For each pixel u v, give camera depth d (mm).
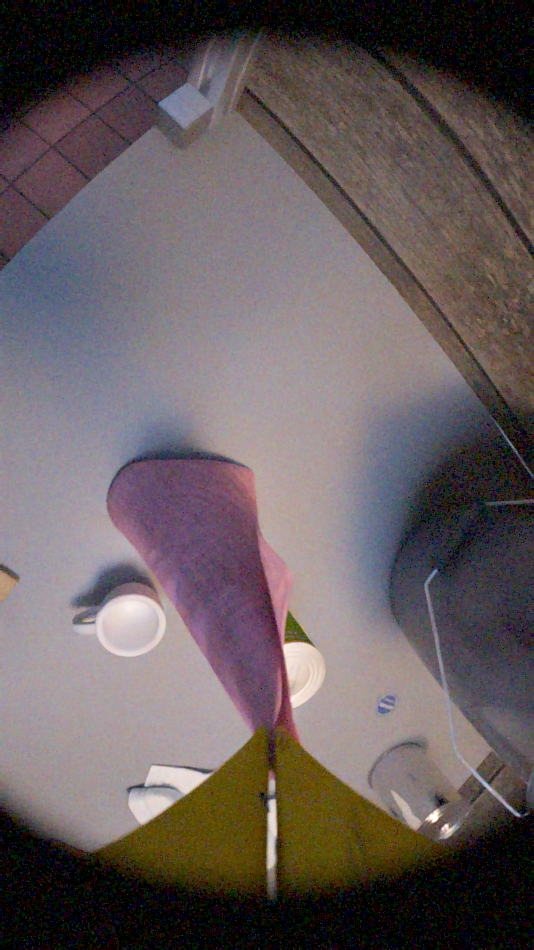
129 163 329
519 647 268
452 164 261
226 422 394
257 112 337
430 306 416
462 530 377
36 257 319
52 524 356
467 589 340
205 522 256
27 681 367
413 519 486
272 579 199
